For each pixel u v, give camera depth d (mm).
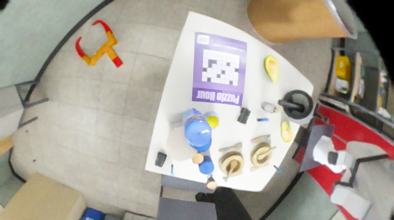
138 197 1790
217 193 1575
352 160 77
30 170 1655
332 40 569
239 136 569
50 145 1396
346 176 317
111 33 852
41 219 1064
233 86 464
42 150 1434
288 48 857
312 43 733
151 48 966
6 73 369
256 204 1941
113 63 1009
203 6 749
